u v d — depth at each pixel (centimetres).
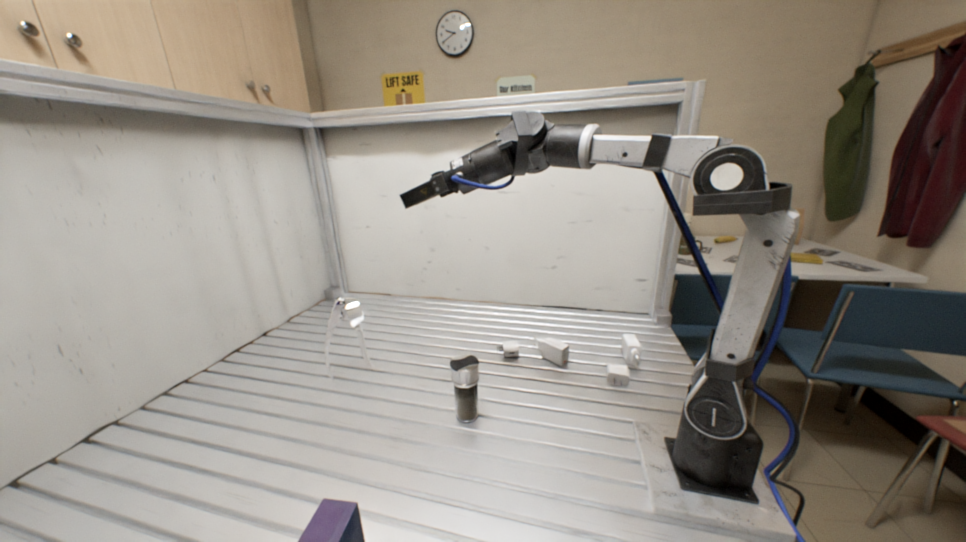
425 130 98.4
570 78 203.5
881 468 134.2
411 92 223.8
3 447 50.3
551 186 93.9
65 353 56.4
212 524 43.8
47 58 85.0
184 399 69.6
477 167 50.1
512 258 103.0
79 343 57.6
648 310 98.0
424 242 109.8
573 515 43.3
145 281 66.6
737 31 181.3
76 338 57.2
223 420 62.0
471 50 209.2
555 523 42.5
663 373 70.8
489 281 108.1
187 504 47.8
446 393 67.3
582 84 203.3
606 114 85.1
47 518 45.3
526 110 85.3
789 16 175.3
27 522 44.9
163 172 68.7
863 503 121.2
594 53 197.1
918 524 113.9
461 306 107.1
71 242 56.1
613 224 92.9
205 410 64.7
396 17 211.6
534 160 48.5
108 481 50.5
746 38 181.5
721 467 43.2
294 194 102.2
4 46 78.3
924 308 102.5
